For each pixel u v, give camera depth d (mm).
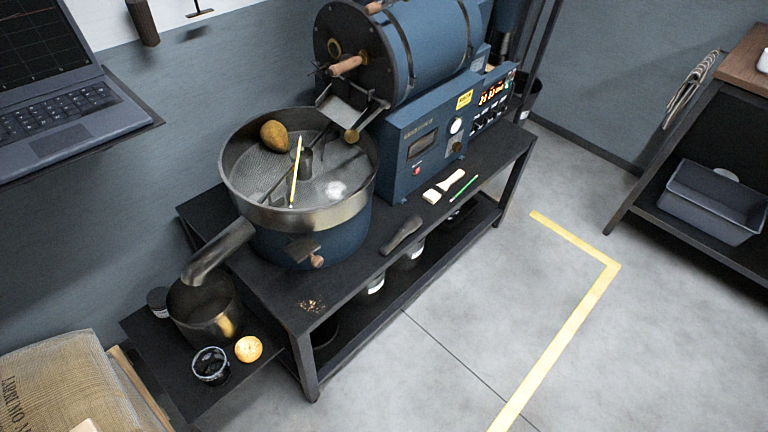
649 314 1799
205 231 1237
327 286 1143
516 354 1639
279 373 1530
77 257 1188
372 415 1457
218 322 1094
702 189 1959
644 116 2192
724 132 1981
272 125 1160
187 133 1224
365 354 1598
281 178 1034
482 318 1732
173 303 1146
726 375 1641
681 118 2076
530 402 1523
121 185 1163
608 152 2431
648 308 1818
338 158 1206
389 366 1574
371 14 896
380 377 1545
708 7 1784
